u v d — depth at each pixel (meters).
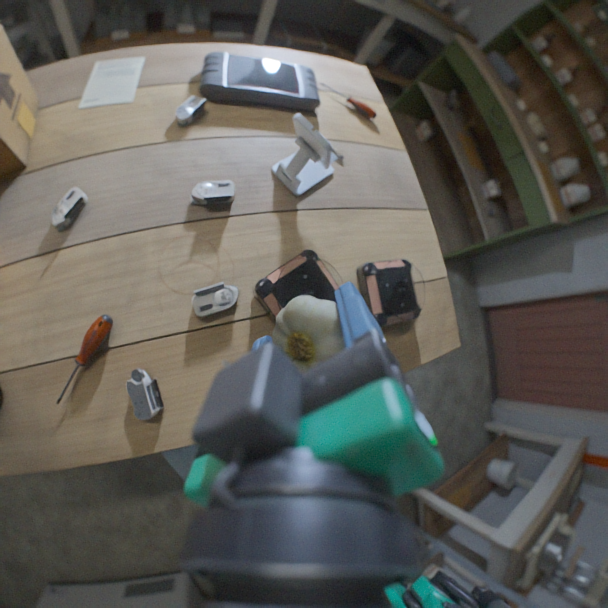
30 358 0.250
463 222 1.729
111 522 0.887
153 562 0.918
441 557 0.909
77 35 0.864
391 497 0.051
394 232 0.464
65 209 0.267
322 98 0.448
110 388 0.289
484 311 1.863
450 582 0.143
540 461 1.366
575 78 0.644
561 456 1.017
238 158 0.376
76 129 0.285
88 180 0.294
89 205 0.294
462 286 1.786
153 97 0.333
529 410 1.488
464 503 1.372
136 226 0.318
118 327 0.300
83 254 0.289
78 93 0.283
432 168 1.681
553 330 1.351
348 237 0.427
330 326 0.127
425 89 1.290
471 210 1.702
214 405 0.064
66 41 0.618
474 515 1.386
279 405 0.060
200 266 0.345
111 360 0.293
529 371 1.566
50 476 0.814
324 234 0.413
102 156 0.302
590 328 1.085
